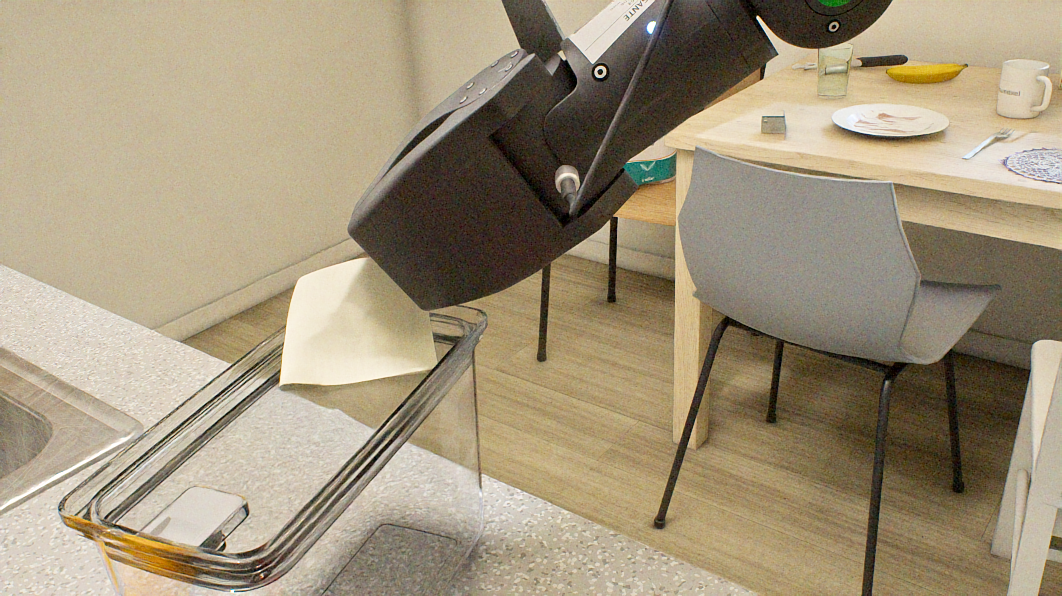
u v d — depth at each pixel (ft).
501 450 7.144
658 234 9.524
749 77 7.137
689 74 1.371
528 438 7.265
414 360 1.590
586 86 1.390
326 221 10.169
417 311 1.627
